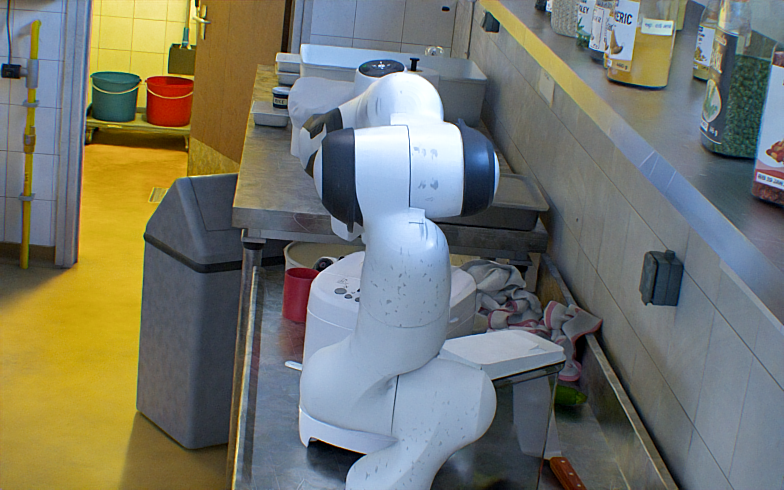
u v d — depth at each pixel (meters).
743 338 2.055
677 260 2.407
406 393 1.821
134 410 4.732
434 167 1.659
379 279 1.667
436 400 1.818
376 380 1.776
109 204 7.075
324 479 2.366
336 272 2.462
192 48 8.367
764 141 1.182
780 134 1.168
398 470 1.849
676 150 1.362
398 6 5.834
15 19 5.753
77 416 4.632
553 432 2.587
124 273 6.080
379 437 2.386
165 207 4.421
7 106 5.855
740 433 2.029
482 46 5.007
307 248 4.372
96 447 4.427
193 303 4.335
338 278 2.435
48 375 4.929
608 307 2.886
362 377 1.785
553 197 3.542
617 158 2.915
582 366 2.893
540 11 2.352
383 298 1.679
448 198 1.672
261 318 3.081
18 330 5.305
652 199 2.621
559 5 2.073
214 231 4.335
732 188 1.230
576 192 3.281
